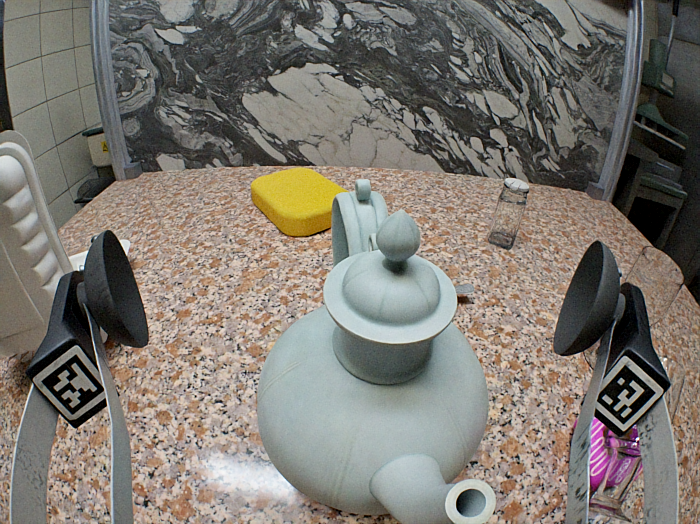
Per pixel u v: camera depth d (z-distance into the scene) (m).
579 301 0.096
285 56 0.570
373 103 0.624
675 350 0.263
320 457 0.122
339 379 0.132
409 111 0.628
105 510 0.152
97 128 0.924
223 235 0.488
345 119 0.650
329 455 0.121
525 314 0.352
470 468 0.211
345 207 0.160
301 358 0.148
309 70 0.588
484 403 0.145
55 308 0.062
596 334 0.069
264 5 0.498
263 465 0.218
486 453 0.221
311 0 0.492
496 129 0.628
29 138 0.705
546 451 0.210
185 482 0.195
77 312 0.073
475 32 0.502
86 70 0.911
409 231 0.104
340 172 0.691
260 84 0.608
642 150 0.634
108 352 0.293
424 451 0.118
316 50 0.560
